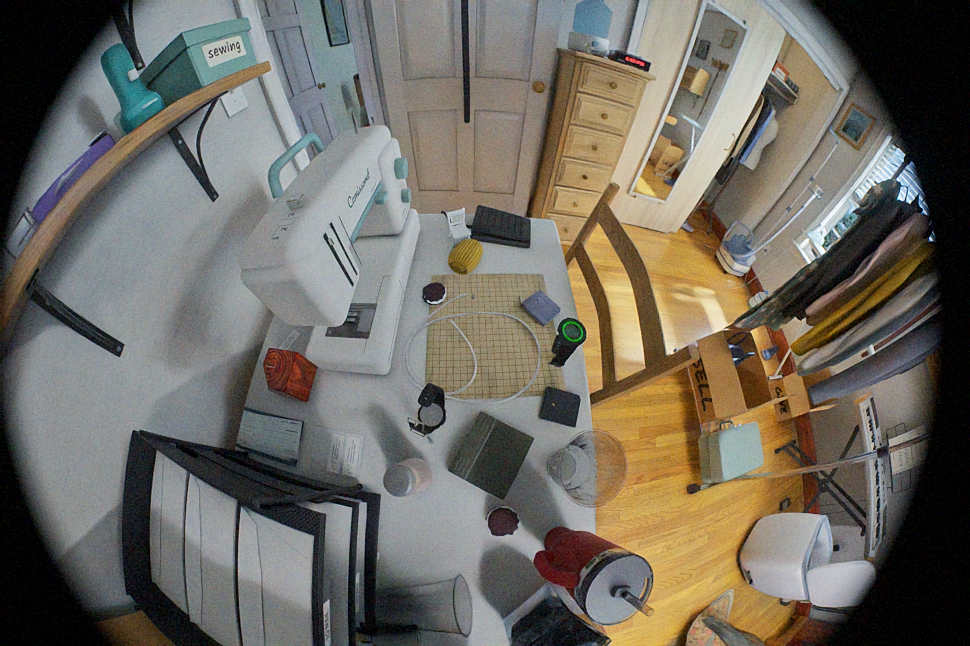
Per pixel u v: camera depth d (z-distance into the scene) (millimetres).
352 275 311
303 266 211
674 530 791
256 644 84
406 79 892
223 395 372
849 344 212
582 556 184
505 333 472
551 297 513
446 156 1307
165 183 189
